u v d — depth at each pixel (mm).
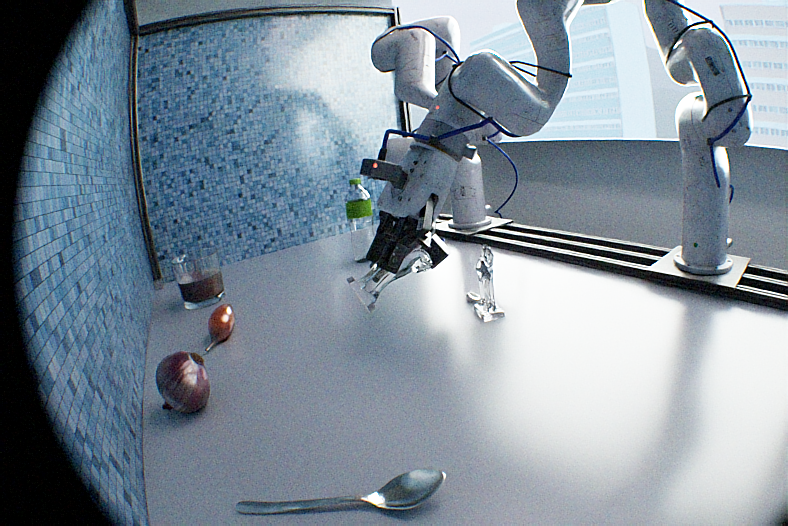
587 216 1524
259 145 1116
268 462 327
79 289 279
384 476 315
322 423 394
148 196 912
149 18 1296
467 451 341
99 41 385
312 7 1098
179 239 996
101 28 382
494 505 271
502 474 306
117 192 593
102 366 289
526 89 486
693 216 598
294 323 662
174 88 900
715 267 589
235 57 1003
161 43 830
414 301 715
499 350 520
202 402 392
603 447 315
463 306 672
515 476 301
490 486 293
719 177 550
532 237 972
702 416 314
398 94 779
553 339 528
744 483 212
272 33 1058
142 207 887
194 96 949
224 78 997
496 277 789
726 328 459
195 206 1016
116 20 498
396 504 277
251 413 408
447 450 345
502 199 1884
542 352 500
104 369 292
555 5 455
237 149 1073
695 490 230
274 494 284
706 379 369
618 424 341
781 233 892
